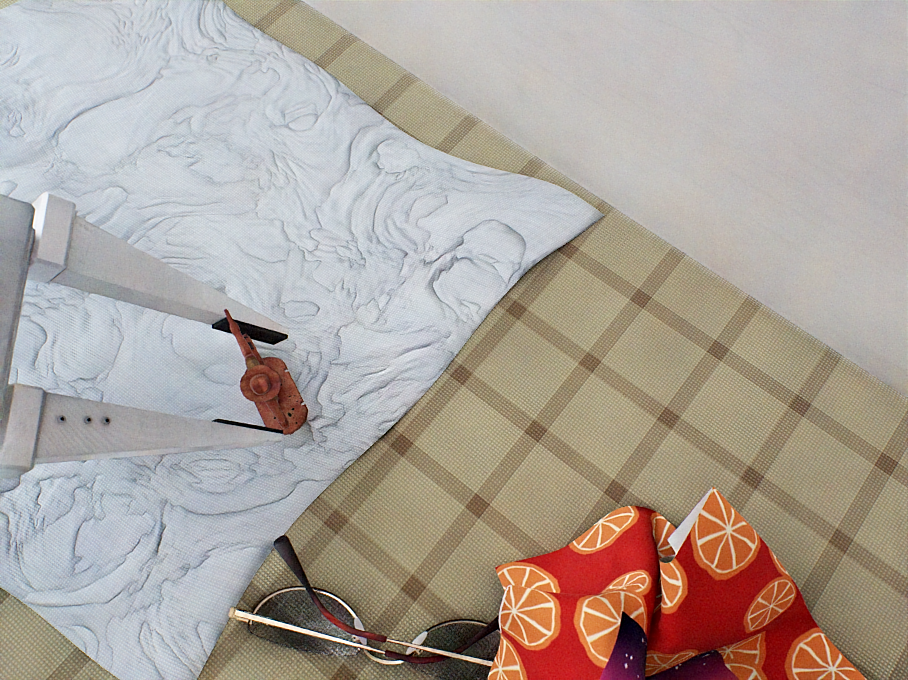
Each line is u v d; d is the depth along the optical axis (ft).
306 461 1.156
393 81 1.438
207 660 1.051
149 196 1.326
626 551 1.021
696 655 1.025
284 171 1.354
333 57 1.455
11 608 1.071
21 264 0.862
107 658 1.048
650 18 1.227
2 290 0.840
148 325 1.235
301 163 1.361
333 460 1.156
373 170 1.360
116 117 1.387
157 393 1.192
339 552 1.109
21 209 0.878
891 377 1.495
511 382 1.216
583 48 1.369
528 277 1.289
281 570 1.098
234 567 1.097
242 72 1.433
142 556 1.099
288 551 1.050
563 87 1.479
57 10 1.477
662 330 1.258
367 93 1.426
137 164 1.350
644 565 0.980
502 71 1.562
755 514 1.147
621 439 1.185
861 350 1.492
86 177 1.337
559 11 1.341
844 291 1.402
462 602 1.088
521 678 0.907
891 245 1.255
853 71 1.072
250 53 1.451
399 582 1.096
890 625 1.093
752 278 1.540
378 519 1.128
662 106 1.350
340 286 1.271
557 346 1.242
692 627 0.899
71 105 1.394
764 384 1.226
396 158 1.371
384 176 1.356
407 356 1.226
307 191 1.339
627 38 1.287
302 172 1.354
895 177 1.155
